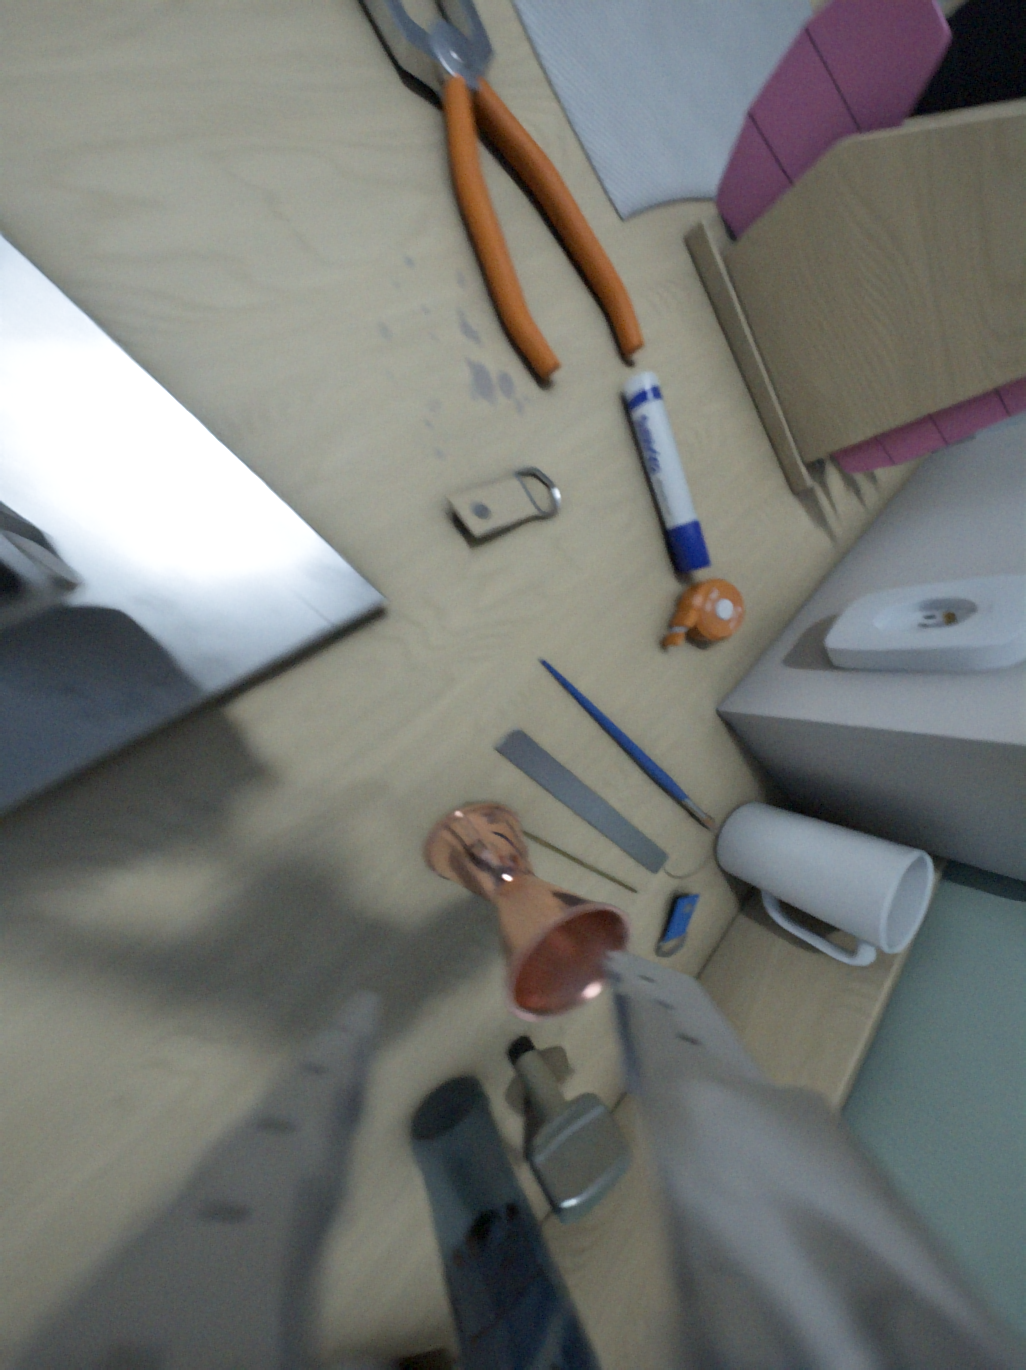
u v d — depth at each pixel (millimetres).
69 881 116
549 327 177
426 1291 195
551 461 184
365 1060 62
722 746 278
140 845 123
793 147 178
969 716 174
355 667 150
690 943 282
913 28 144
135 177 108
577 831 216
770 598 290
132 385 103
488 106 145
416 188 144
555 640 195
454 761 174
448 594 165
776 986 262
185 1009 133
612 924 124
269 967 145
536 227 169
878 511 368
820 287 201
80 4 100
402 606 156
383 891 164
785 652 278
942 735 173
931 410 216
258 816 138
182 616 113
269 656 124
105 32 103
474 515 158
